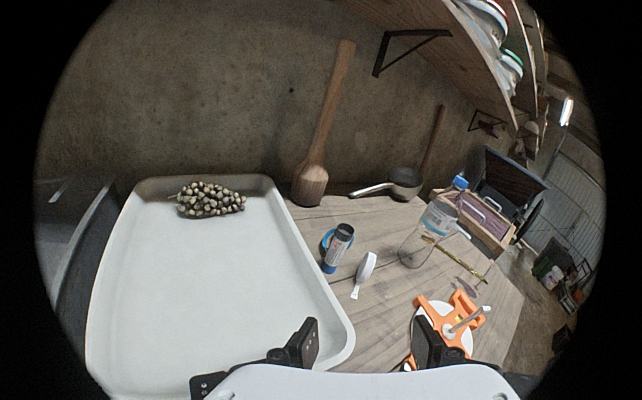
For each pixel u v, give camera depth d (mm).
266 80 356
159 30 191
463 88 548
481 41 263
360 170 640
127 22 139
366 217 472
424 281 325
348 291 278
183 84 283
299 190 419
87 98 172
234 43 280
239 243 299
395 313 256
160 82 256
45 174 151
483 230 509
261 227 345
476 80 402
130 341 114
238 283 238
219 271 244
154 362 111
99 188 245
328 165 569
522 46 318
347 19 326
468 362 52
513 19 228
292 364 75
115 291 145
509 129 1113
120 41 156
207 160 402
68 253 103
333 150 544
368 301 268
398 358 192
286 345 93
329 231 369
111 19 109
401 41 397
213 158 406
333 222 421
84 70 133
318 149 388
